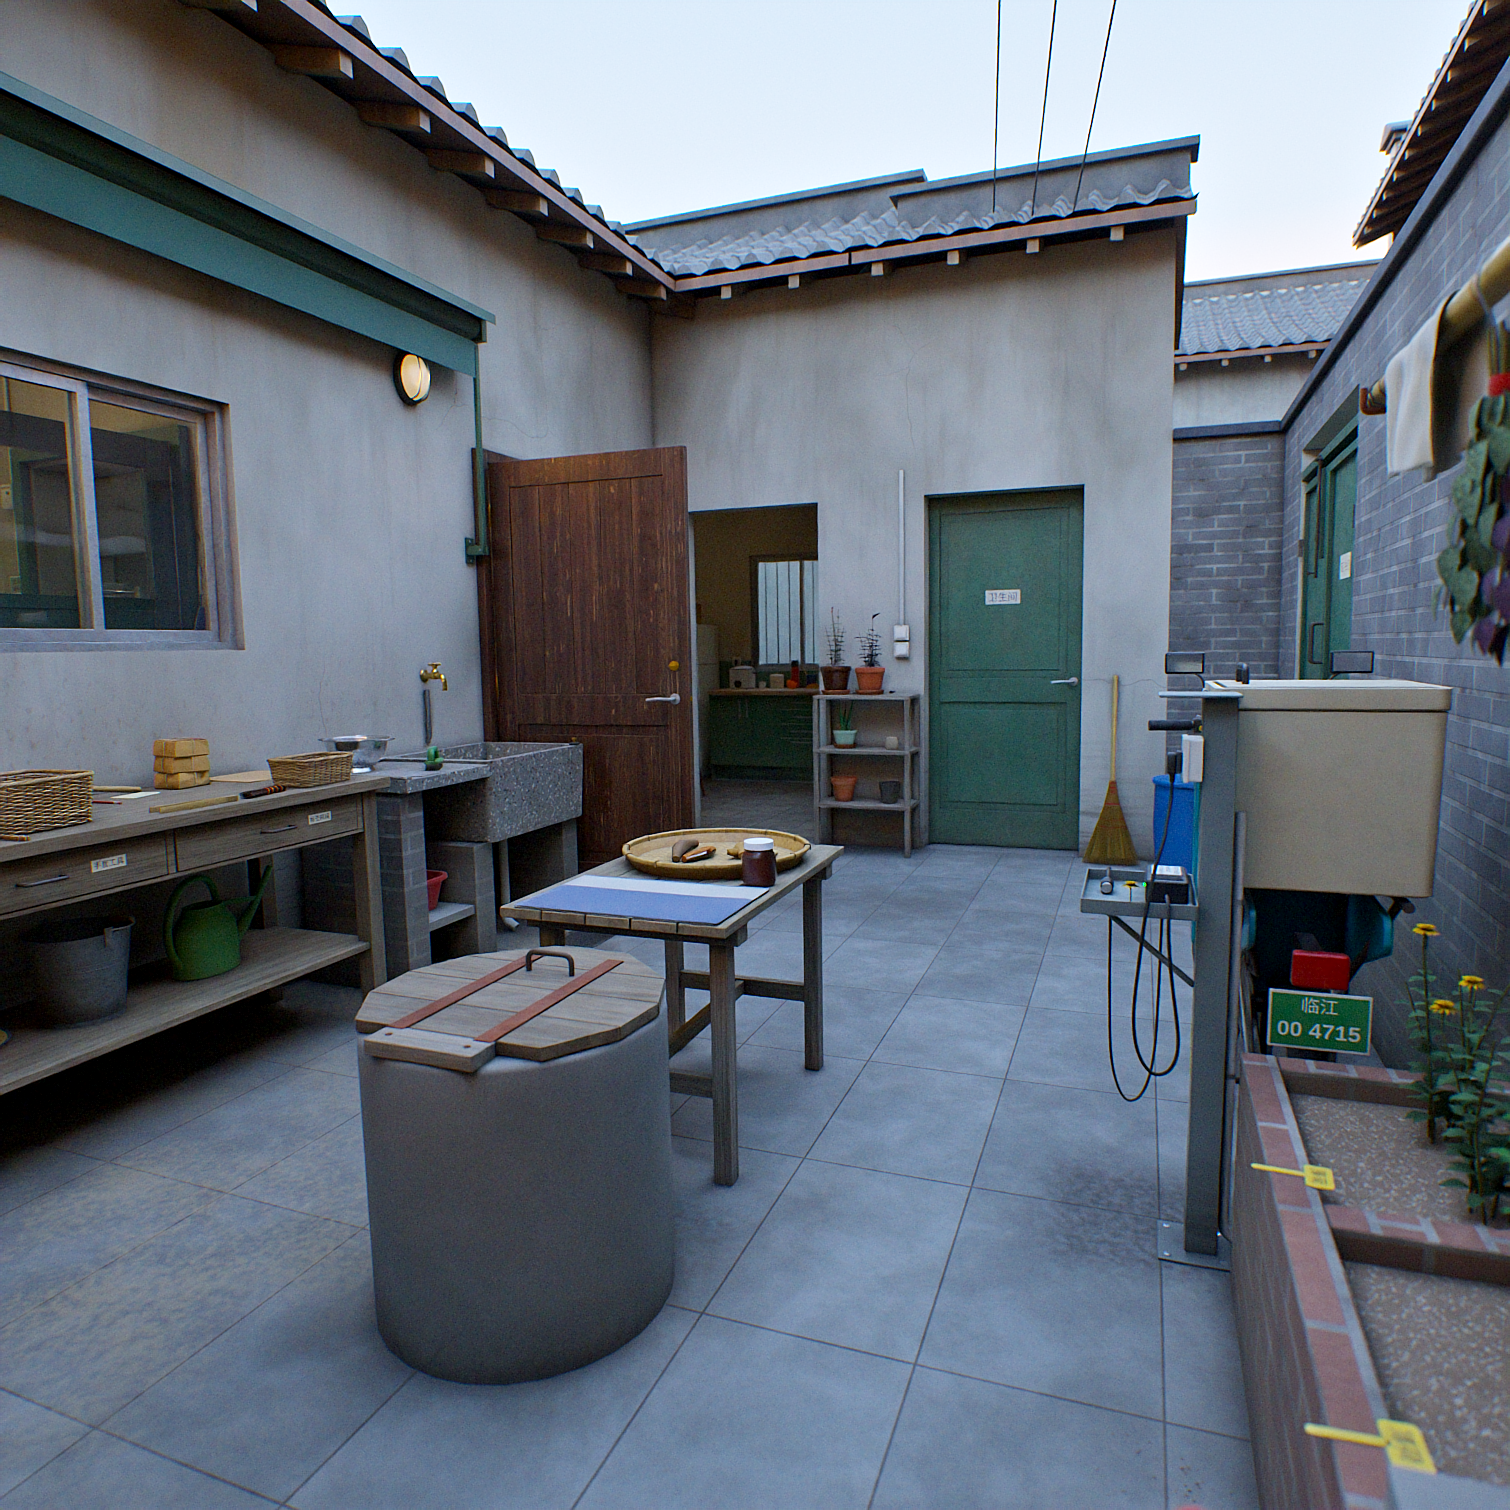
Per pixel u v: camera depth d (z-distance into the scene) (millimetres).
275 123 3533
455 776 3687
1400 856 1862
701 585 9647
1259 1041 2266
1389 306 2945
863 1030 3174
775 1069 2891
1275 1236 1339
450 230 4454
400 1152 1644
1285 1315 1231
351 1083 2833
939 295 5638
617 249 5245
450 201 4447
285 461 3627
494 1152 1604
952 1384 1634
